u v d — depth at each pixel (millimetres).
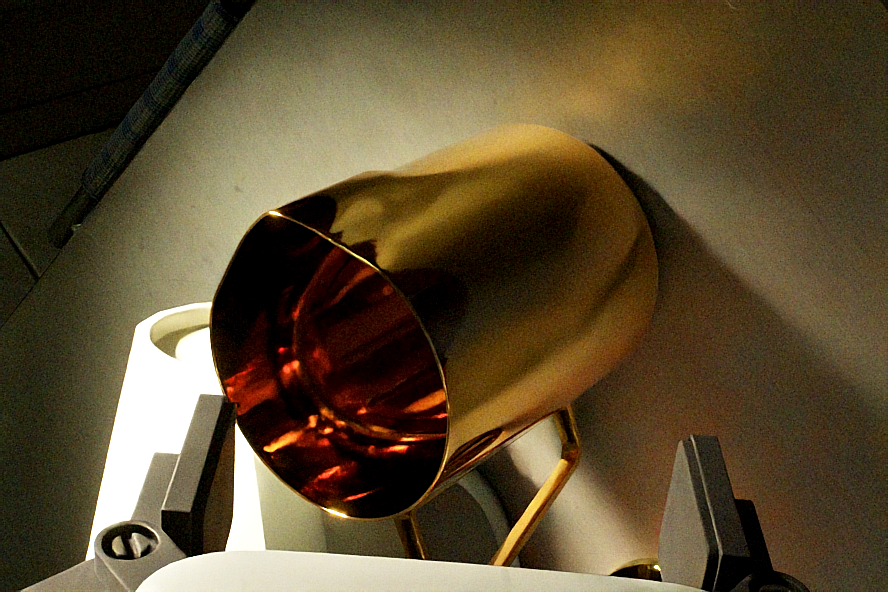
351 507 328
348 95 409
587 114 363
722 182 346
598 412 393
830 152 326
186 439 254
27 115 936
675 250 361
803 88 325
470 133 387
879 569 356
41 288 534
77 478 564
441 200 318
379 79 400
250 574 206
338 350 368
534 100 371
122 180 484
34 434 572
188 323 430
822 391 349
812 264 339
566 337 326
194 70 577
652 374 378
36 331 546
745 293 353
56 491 576
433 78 389
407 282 292
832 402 348
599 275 336
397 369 379
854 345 339
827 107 323
